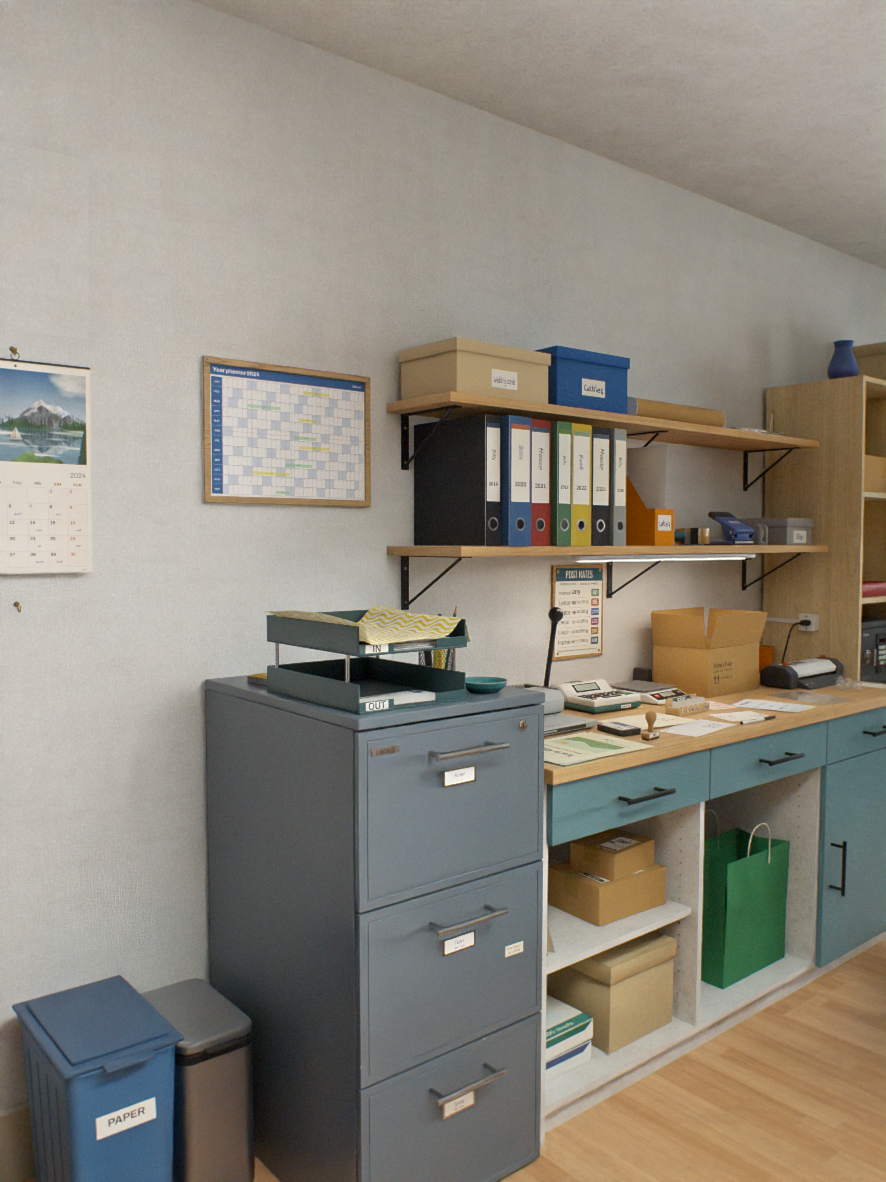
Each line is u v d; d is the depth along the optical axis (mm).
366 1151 1715
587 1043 2254
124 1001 1859
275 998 1935
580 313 2902
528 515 2361
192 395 2113
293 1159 1902
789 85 2457
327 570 2358
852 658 3308
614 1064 2245
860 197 3264
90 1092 1641
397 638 1774
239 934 2051
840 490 3323
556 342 2840
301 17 2143
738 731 2423
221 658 2184
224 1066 1852
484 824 1870
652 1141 2085
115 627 2023
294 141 2250
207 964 2189
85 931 2004
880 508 3656
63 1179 1682
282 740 1875
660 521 2752
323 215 2309
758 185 3167
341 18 2148
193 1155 1817
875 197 3262
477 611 2680
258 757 1955
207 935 2186
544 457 2410
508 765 1905
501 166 2673
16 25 1841
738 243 3419
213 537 2160
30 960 1933
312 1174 1844
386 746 1709
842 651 3336
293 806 1850
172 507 2094
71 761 1973
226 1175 1863
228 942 2095
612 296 2993
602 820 2120
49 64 1885
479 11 2120
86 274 1953
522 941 1951
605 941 2217
